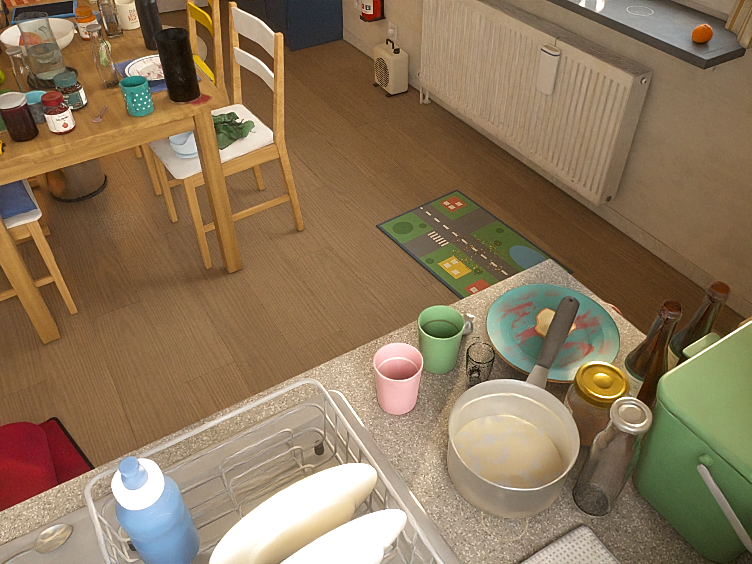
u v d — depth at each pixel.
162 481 0.658
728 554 0.734
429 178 2.982
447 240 2.635
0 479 1.651
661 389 0.707
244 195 2.895
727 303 2.345
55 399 2.065
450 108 3.425
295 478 0.828
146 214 2.797
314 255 2.583
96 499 0.829
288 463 0.871
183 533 0.702
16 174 1.849
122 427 1.985
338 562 0.588
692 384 0.711
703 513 0.726
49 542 0.782
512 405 0.894
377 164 3.073
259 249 2.614
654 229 2.527
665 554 0.769
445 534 0.791
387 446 0.885
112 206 2.843
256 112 3.465
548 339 0.905
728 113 2.076
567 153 2.621
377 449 0.877
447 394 0.949
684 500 0.747
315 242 2.644
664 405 0.703
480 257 2.554
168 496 0.667
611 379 0.829
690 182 2.302
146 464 0.658
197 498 0.834
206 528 0.803
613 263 2.532
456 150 3.161
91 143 1.838
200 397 2.068
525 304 1.061
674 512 0.774
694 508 0.737
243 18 2.322
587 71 2.361
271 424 0.909
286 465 0.866
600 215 2.749
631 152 2.486
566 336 0.914
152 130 1.992
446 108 3.458
